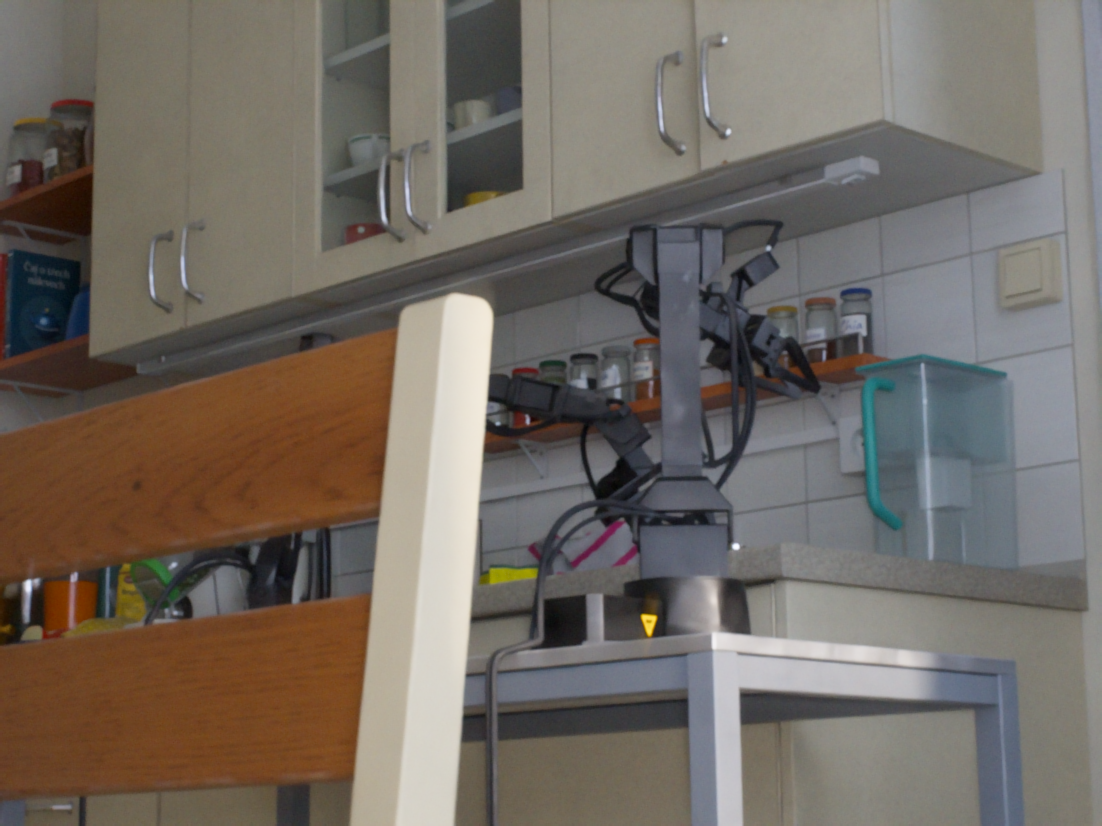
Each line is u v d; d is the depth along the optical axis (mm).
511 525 3779
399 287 3671
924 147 2986
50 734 1451
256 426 1369
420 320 1268
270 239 3791
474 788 2919
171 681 1368
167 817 3392
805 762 2565
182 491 1409
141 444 1456
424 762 1198
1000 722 2311
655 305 2681
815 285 3368
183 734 1346
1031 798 2846
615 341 3656
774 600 2600
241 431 1379
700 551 2345
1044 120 3119
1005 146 3052
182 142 4015
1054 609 2940
